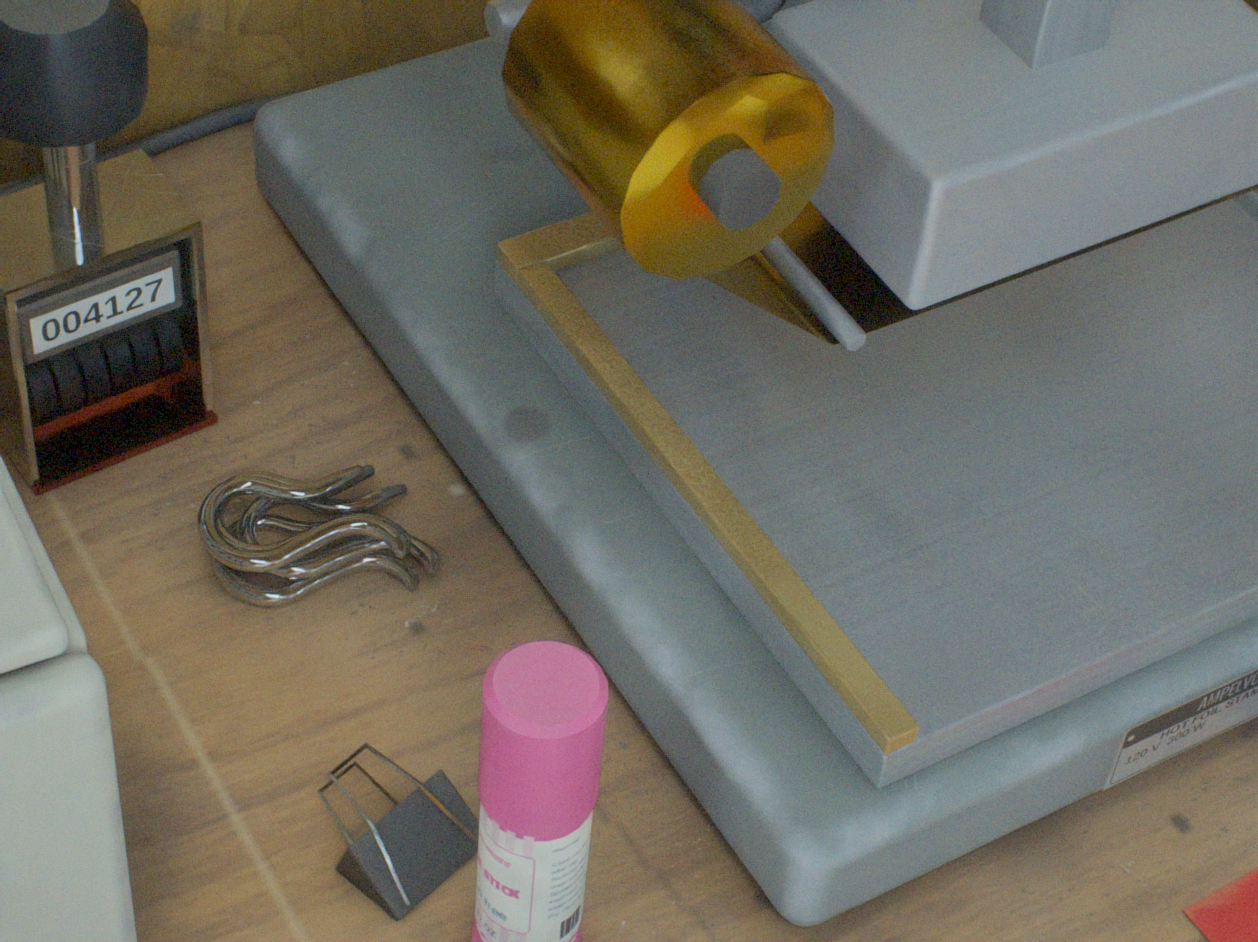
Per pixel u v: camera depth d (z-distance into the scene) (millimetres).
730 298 674
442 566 675
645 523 634
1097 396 659
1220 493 639
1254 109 607
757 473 631
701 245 546
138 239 646
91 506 680
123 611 656
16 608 478
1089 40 595
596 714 520
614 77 525
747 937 603
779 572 601
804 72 530
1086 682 602
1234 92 597
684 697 602
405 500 690
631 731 642
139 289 662
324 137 726
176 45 772
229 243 755
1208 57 600
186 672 644
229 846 609
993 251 589
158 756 626
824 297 600
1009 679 592
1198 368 669
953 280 588
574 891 564
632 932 601
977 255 587
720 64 519
